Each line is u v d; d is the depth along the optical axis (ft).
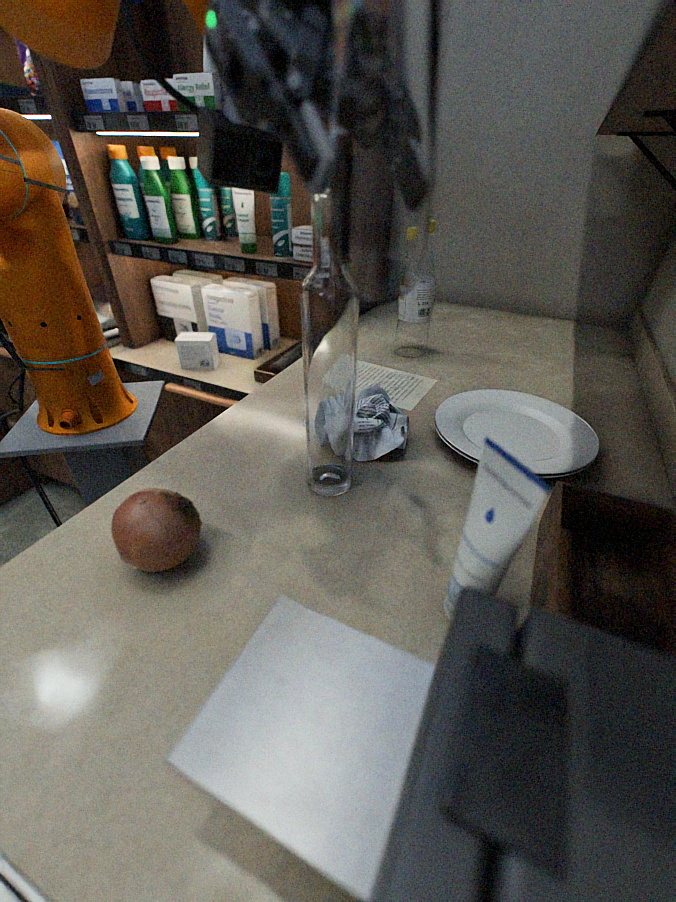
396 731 0.699
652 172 2.651
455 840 0.434
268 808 0.614
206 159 1.113
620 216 2.827
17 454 2.112
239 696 0.739
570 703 0.533
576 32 2.481
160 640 1.064
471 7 2.615
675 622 1.010
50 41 1.039
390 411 1.889
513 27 2.581
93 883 0.713
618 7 2.366
